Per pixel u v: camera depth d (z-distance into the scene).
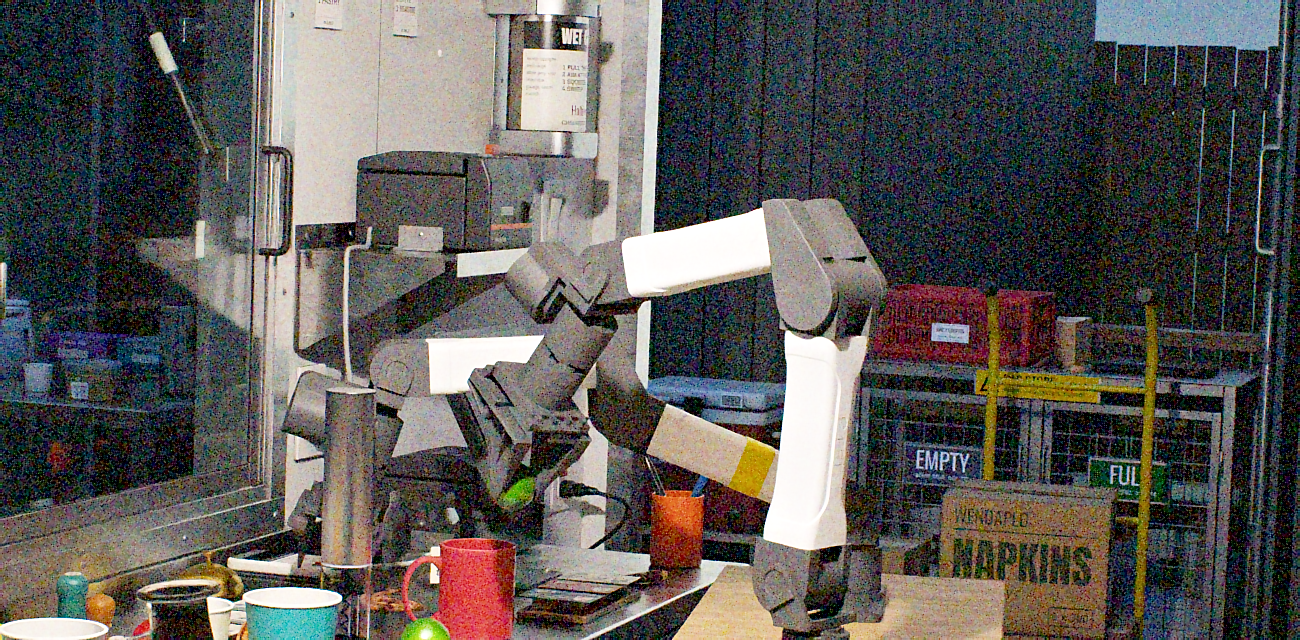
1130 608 6.777
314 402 2.921
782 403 7.188
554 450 2.746
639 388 2.954
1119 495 6.618
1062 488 5.778
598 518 4.293
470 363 2.943
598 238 4.265
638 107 4.227
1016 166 9.119
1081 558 5.531
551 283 2.681
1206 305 11.498
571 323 2.662
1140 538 6.040
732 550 7.437
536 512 3.505
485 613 2.891
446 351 2.932
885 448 7.359
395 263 3.282
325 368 3.427
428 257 3.264
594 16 3.839
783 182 7.405
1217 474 6.532
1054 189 9.730
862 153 7.328
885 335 6.893
